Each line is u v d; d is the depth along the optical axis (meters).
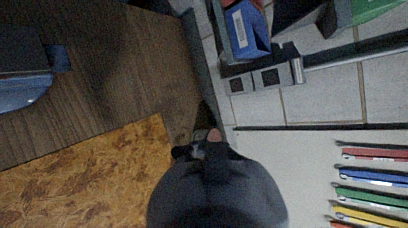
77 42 0.317
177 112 0.532
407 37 0.286
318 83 0.402
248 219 0.052
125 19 0.414
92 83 0.331
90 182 0.303
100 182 0.318
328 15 0.268
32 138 0.247
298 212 0.530
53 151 0.266
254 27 0.446
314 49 0.387
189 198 0.065
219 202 0.062
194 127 0.594
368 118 0.356
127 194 0.359
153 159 0.430
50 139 0.265
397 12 0.285
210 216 0.051
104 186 0.323
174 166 0.103
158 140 0.452
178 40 0.582
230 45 0.340
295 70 0.391
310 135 0.438
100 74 0.347
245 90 0.479
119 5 0.404
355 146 0.377
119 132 0.365
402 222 0.356
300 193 0.506
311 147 0.445
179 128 0.530
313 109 0.426
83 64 0.321
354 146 0.378
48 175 0.255
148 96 0.446
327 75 0.385
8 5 0.241
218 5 0.326
